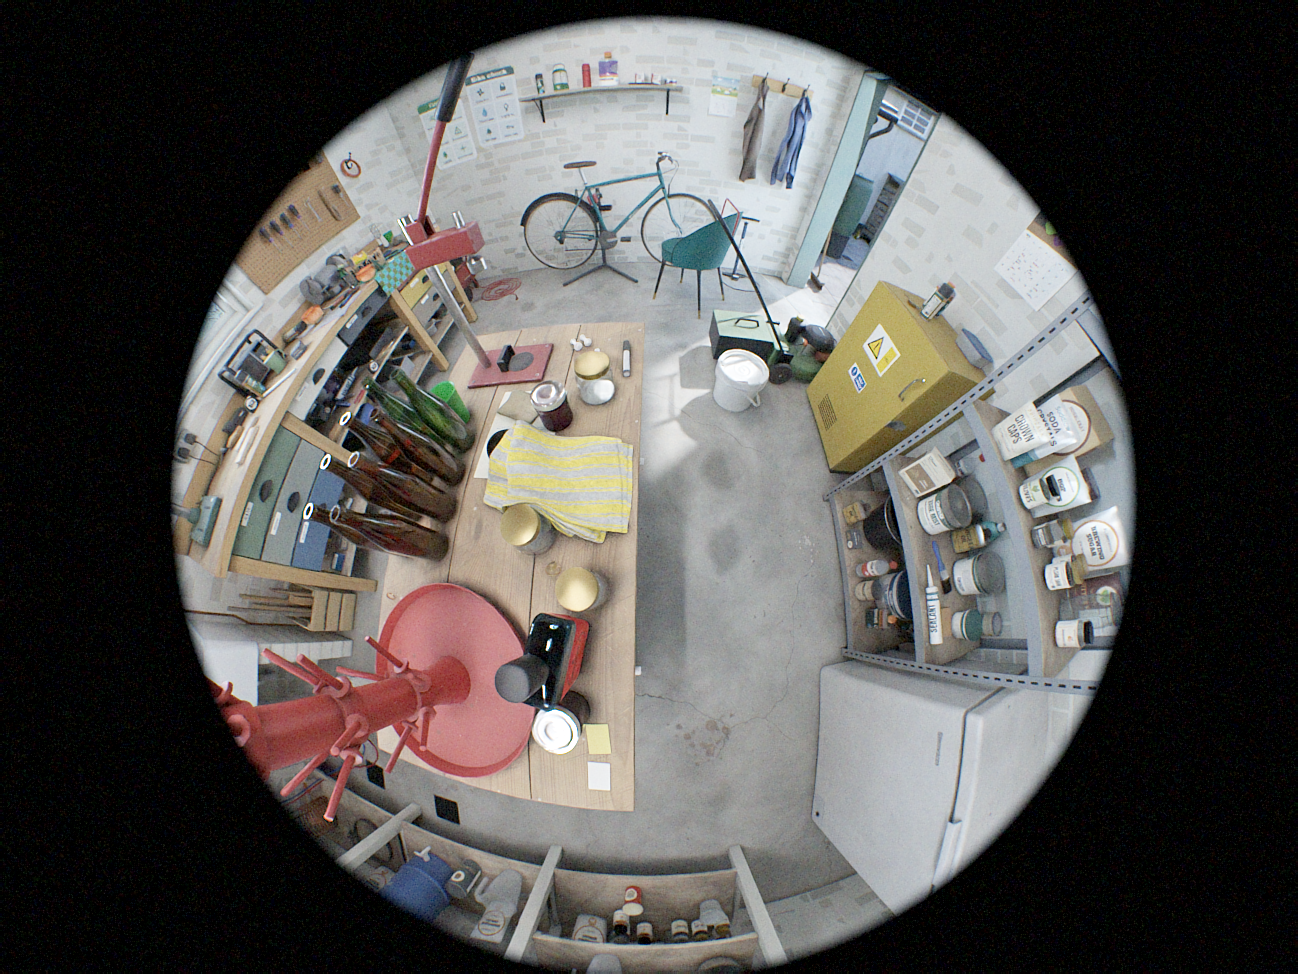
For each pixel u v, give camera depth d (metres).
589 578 0.361
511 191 1.475
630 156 1.321
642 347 0.688
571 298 2.030
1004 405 0.590
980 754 0.264
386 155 0.714
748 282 2.234
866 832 0.456
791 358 1.539
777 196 1.548
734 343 1.526
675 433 1.527
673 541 1.312
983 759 0.256
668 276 2.198
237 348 0.402
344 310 0.742
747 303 2.071
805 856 0.683
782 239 1.944
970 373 0.624
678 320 1.917
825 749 0.858
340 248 0.799
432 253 0.318
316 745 0.107
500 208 1.603
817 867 0.639
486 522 0.507
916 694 0.544
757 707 1.035
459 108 0.684
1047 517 0.390
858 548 1.196
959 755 0.315
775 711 1.025
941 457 0.720
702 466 1.458
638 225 1.938
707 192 1.609
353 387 1.073
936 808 0.291
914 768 0.425
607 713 0.394
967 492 0.698
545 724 0.309
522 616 0.448
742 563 1.281
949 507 0.674
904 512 0.836
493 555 0.484
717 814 0.828
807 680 1.074
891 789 0.463
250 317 0.436
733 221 1.251
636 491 0.539
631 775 0.351
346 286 0.888
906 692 0.581
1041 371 0.407
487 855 0.566
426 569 0.465
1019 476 0.434
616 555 0.494
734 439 1.527
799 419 1.604
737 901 0.516
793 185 1.421
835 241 2.596
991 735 0.276
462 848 0.559
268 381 0.604
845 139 0.861
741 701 1.048
